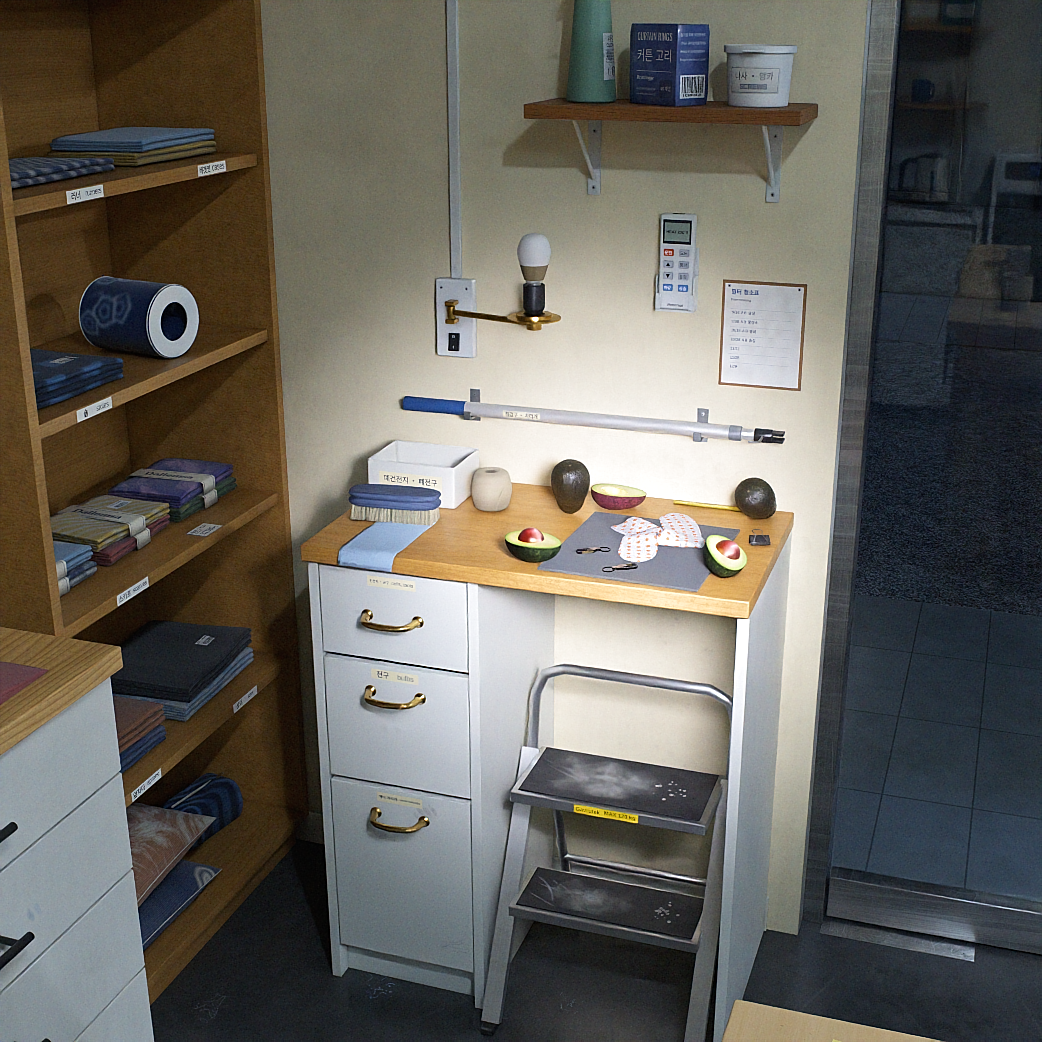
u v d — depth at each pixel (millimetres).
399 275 2567
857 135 2232
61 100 2518
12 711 1730
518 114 2399
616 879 2831
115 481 2811
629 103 2221
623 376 2490
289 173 2572
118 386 2255
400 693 2376
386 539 2340
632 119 2160
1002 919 2667
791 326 2361
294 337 2678
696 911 2451
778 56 2110
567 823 2834
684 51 2128
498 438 2608
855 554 2541
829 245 2302
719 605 2113
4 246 1922
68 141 2352
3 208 1903
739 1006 1186
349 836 2512
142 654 2719
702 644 2609
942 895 2696
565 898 2488
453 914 2493
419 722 2383
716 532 2361
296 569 2848
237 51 2491
